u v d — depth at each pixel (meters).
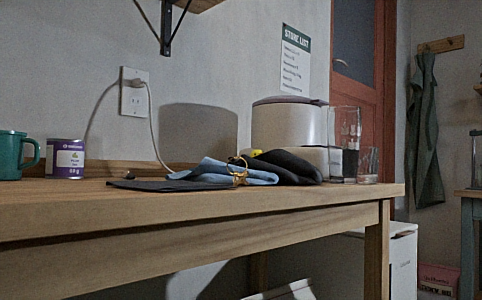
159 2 0.872
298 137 0.844
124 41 0.804
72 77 0.721
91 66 0.749
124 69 0.796
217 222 0.432
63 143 0.607
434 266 1.978
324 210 0.616
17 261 0.278
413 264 1.060
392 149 2.000
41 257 0.290
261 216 0.493
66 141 0.609
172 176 0.596
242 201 0.419
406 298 1.016
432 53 2.053
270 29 1.190
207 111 0.985
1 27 0.632
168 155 0.890
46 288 0.293
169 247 0.381
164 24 0.873
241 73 1.086
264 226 0.498
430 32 2.126
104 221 0.296
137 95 0.819
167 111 0.888
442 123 2.057
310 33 1.370
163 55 0.880
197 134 0.959
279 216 0.523
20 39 0.653
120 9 0.797
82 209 0.283
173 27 0.902
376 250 0.791
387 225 0.803
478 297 1.732
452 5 2.042
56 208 0.269
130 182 0.437
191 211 0.363
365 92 1.873
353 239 0.933
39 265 0.289
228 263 1.043
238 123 1.075
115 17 0.788
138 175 0.806
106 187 0.423
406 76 2.149
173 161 0.901
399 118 2.061
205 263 0.418
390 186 0.754
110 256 0.333
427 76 2.030
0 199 0.261
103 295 0.767
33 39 0.669
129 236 0.347
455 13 2.029
